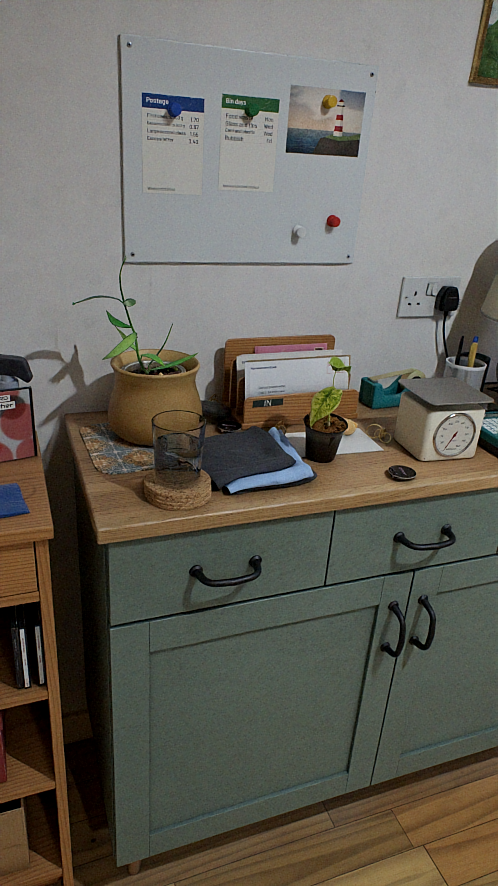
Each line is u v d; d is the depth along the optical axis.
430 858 1.356
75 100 1.005
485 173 1.311
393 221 1.283
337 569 1.059
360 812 1.437
